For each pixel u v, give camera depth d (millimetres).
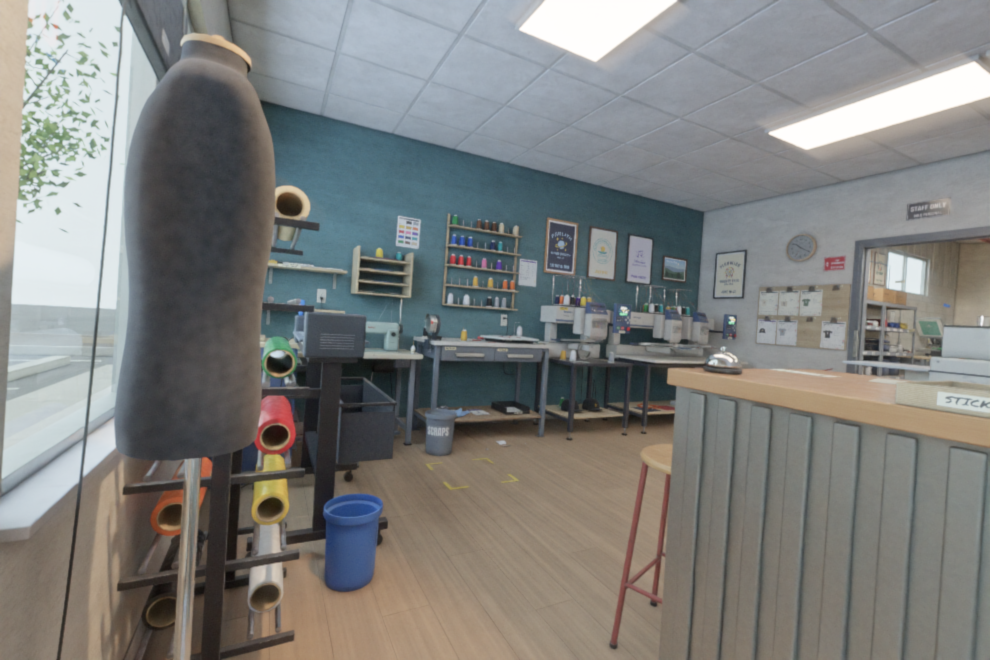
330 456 1947
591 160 4412
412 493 2684
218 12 2160
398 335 4029
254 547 1156
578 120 3576
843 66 2646
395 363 3554
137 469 1230
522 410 4372
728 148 3919
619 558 2083
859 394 795
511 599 1726
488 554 2045
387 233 4075
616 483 3079
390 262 3930
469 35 2586
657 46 2570
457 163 4367
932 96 2849
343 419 2010
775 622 855
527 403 4840
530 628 1570
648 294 5617
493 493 2764
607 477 3190
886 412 705
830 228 4650
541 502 2673
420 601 1679
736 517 948
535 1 2268
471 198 4449
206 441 657
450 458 3391
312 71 3081
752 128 3522
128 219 652
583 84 3026
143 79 1361
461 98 3328
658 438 4427
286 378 1983
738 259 5544
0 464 583
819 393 792
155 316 644
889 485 711
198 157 622
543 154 4335
